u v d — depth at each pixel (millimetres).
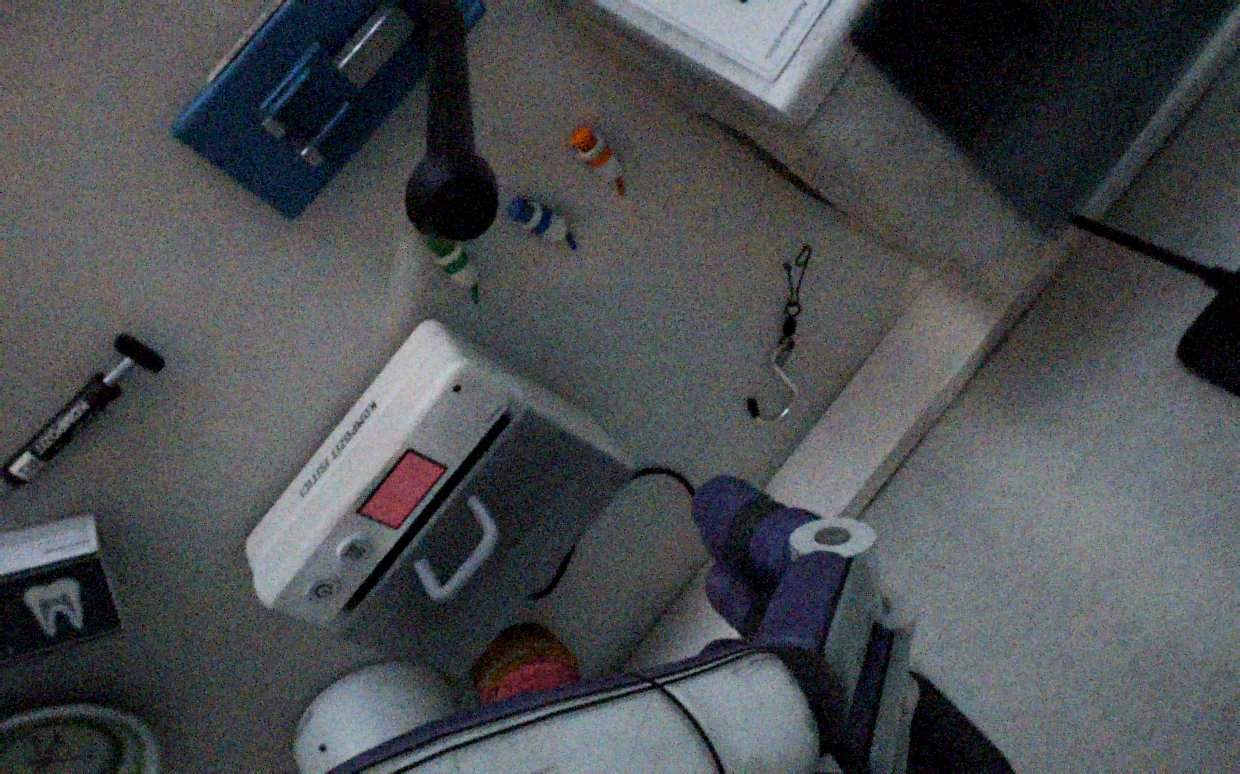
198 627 506
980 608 550
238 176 393
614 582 637
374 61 376
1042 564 536
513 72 438
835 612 139
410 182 274
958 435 599
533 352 518
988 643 540
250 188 398
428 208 271
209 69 382
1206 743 455
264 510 490
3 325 393
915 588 580
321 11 377
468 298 484
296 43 378
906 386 613
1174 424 518
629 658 679
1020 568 543
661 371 566
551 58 443
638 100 474
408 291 467
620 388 558
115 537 460
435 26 336
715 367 584
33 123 363
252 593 511
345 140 405
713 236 536
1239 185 543
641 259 521
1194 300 536
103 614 442
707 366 581
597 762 112
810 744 121
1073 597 519
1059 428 559
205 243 413
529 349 516
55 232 385
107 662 491
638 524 621
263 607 519
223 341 438
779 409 629
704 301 555
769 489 654
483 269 480
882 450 607
